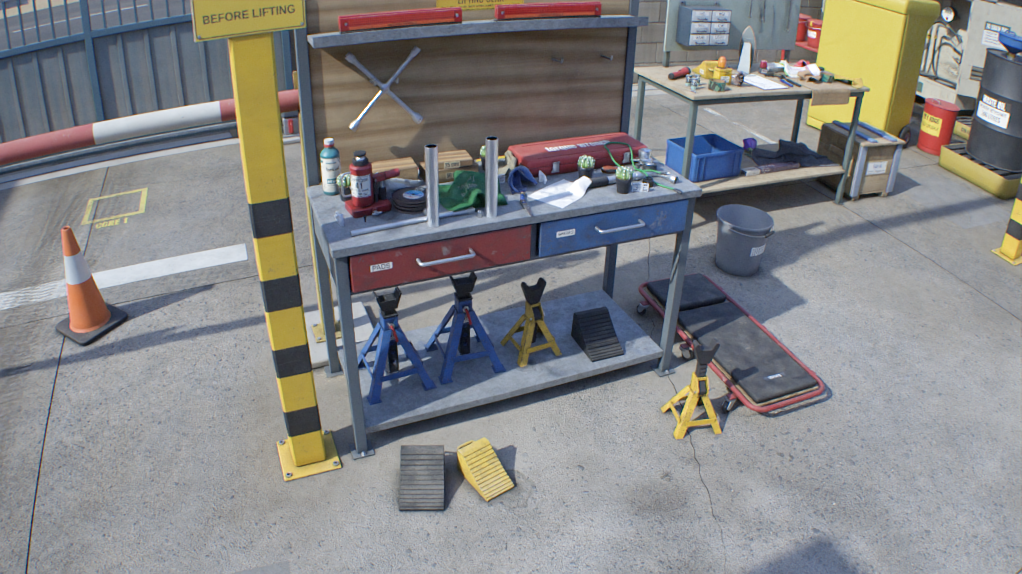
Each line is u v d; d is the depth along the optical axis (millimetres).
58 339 3055
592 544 2209
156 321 3215
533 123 2767
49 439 2480
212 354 3010
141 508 2238
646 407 2788
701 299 3270
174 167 4925
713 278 3674
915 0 4981
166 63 4958
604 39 2713
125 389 2774
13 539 2042
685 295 3297
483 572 2109
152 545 2108
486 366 2819
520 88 2674
